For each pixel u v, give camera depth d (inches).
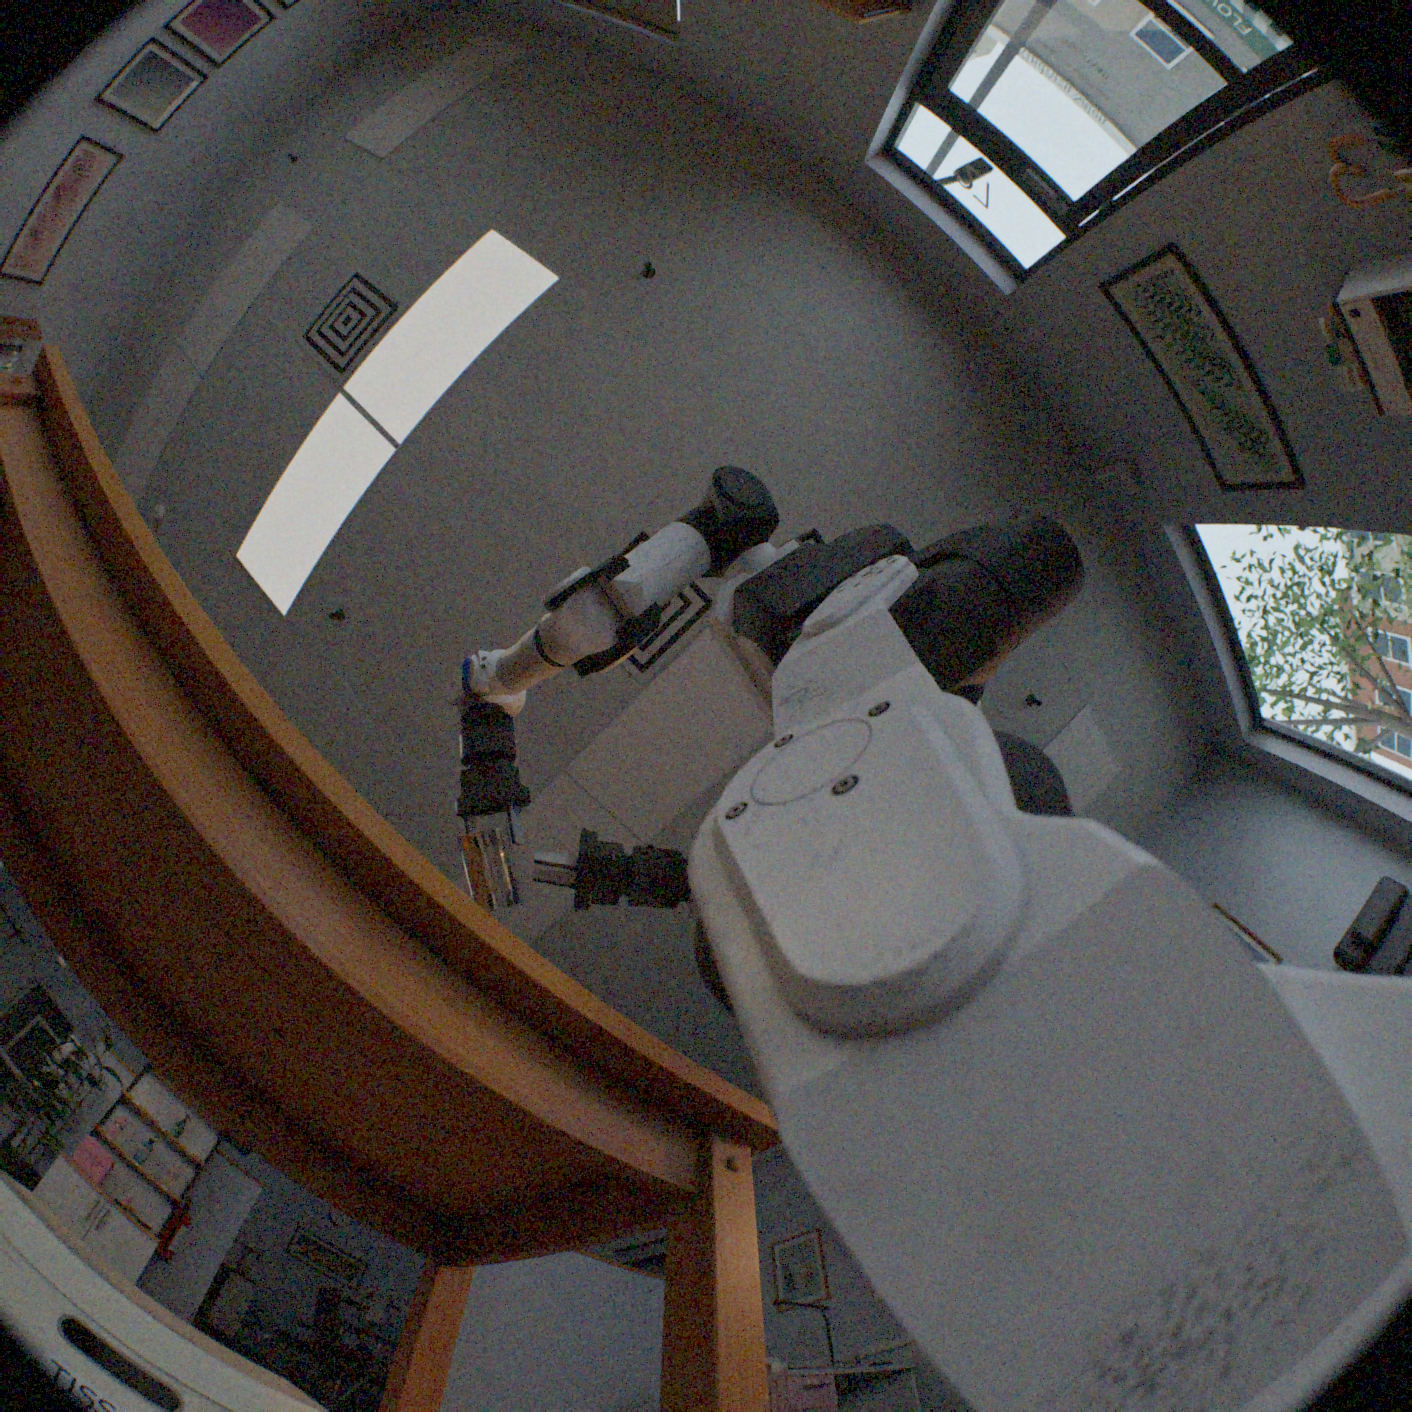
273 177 62.02
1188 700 101.93
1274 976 2.27
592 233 76.41
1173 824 105.75
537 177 71.27
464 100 61.20
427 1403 8.95
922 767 4.91
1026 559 16.78
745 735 104.68
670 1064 15.65
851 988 3.18
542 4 42.23
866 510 92.67
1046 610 17.29
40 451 8.30
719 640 31.12
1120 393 63.55
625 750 105.68
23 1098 55.00
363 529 93.17
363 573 95.80
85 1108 45.95
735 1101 16.33
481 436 88.70
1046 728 104.32
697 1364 7.67
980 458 88.89
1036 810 5.08
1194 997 2.03
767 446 89.65
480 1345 43.91
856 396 86.43
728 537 29.23
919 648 16.55
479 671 29.29
